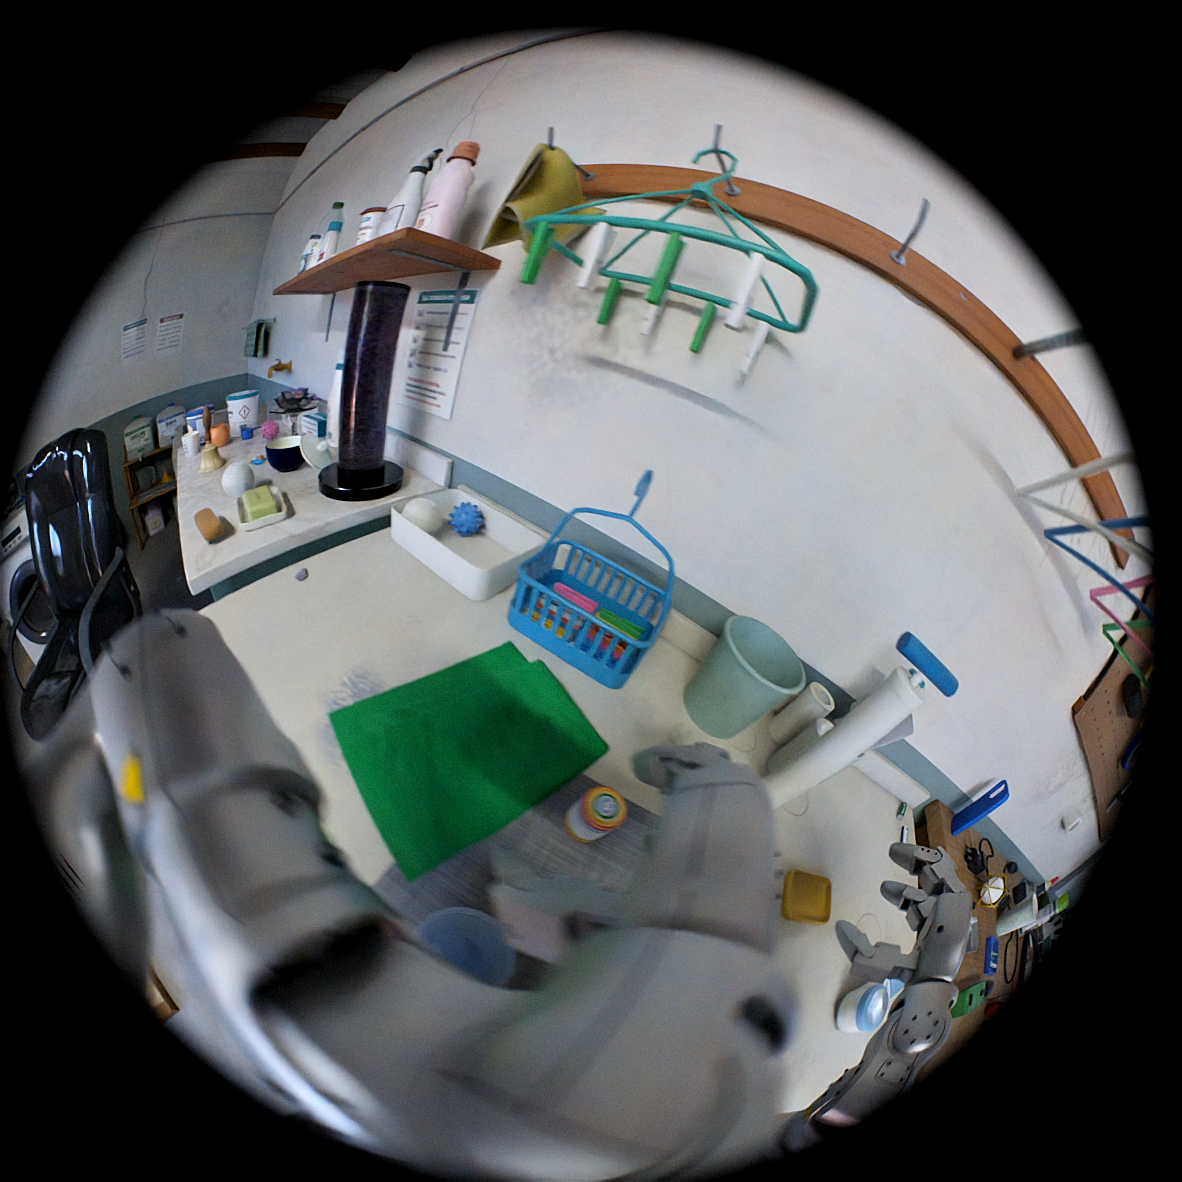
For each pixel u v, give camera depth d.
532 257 0.211
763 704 0.351
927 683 0.337
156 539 1.074
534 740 0.336
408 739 0.290
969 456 0.199
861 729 0.227
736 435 0.375
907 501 0.282
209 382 1.036
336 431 0.660
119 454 0.609
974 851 0.223
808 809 0.356
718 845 0.068
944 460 0.227
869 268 0.160
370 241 0.255
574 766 0.324
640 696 0.437
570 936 0.074
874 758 0.412
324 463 0.567
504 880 0.105
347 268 0.353
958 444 0.204
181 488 0.373
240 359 1.149
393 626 0.391
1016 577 0.196
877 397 0.251
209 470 0.443
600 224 0.167
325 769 0.238
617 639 0.382
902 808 0.369
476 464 0.616
